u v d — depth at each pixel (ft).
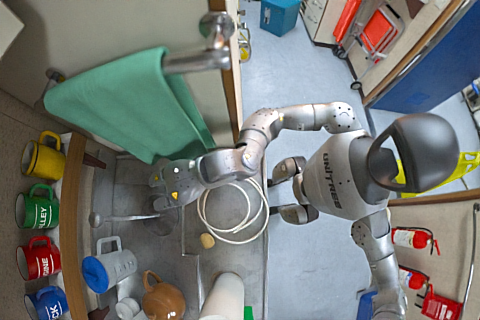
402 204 3.425
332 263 3.980
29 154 0.675
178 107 0.596
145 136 0.796
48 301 0.470
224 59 0.422
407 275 2.393
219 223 1.636
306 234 4.252
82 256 1.143
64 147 0.954
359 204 0.959
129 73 0.407
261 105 5.276
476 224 1.098
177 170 0.953
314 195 1.543
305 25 6.471
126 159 1.842
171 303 1.129
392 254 0.776
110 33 0.438
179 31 0.508
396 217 3.636
